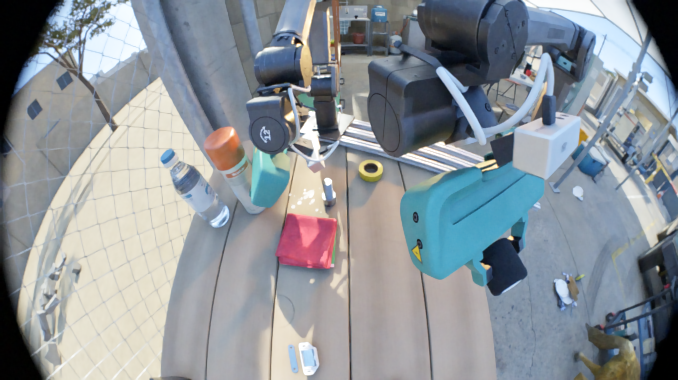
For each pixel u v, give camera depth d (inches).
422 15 4.09
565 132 2.57
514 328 33.51
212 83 22.97
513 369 27.21
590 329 20.11
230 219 16.79
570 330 27.42
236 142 11.79
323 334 11.47
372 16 119.88
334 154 21.07
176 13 12.53
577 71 4.84
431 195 4.99
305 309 12.47
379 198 17.61
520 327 33.22
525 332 32.04
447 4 3.16
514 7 2.12
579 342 23.75
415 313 11.99
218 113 27.46
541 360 25.91
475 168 5.11
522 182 6.01
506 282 5.68
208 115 27.43
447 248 5.33
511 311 36.29
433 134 5.26
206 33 18.21
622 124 63.52
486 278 6.16
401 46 4.48
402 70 4.25
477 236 5.55
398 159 20.04
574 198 55.14
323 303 12.72
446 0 3.12
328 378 9.71
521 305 36.55
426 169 19.41
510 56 3.37
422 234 5.34
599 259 36.75
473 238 5.52
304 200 17.74
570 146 2.96
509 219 5.85
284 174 11.64
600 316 24.74
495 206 5.70
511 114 59.07
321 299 12.88
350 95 97.35
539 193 6.28
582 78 5.01
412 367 9.84
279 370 9.92
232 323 11.62
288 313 12.29
